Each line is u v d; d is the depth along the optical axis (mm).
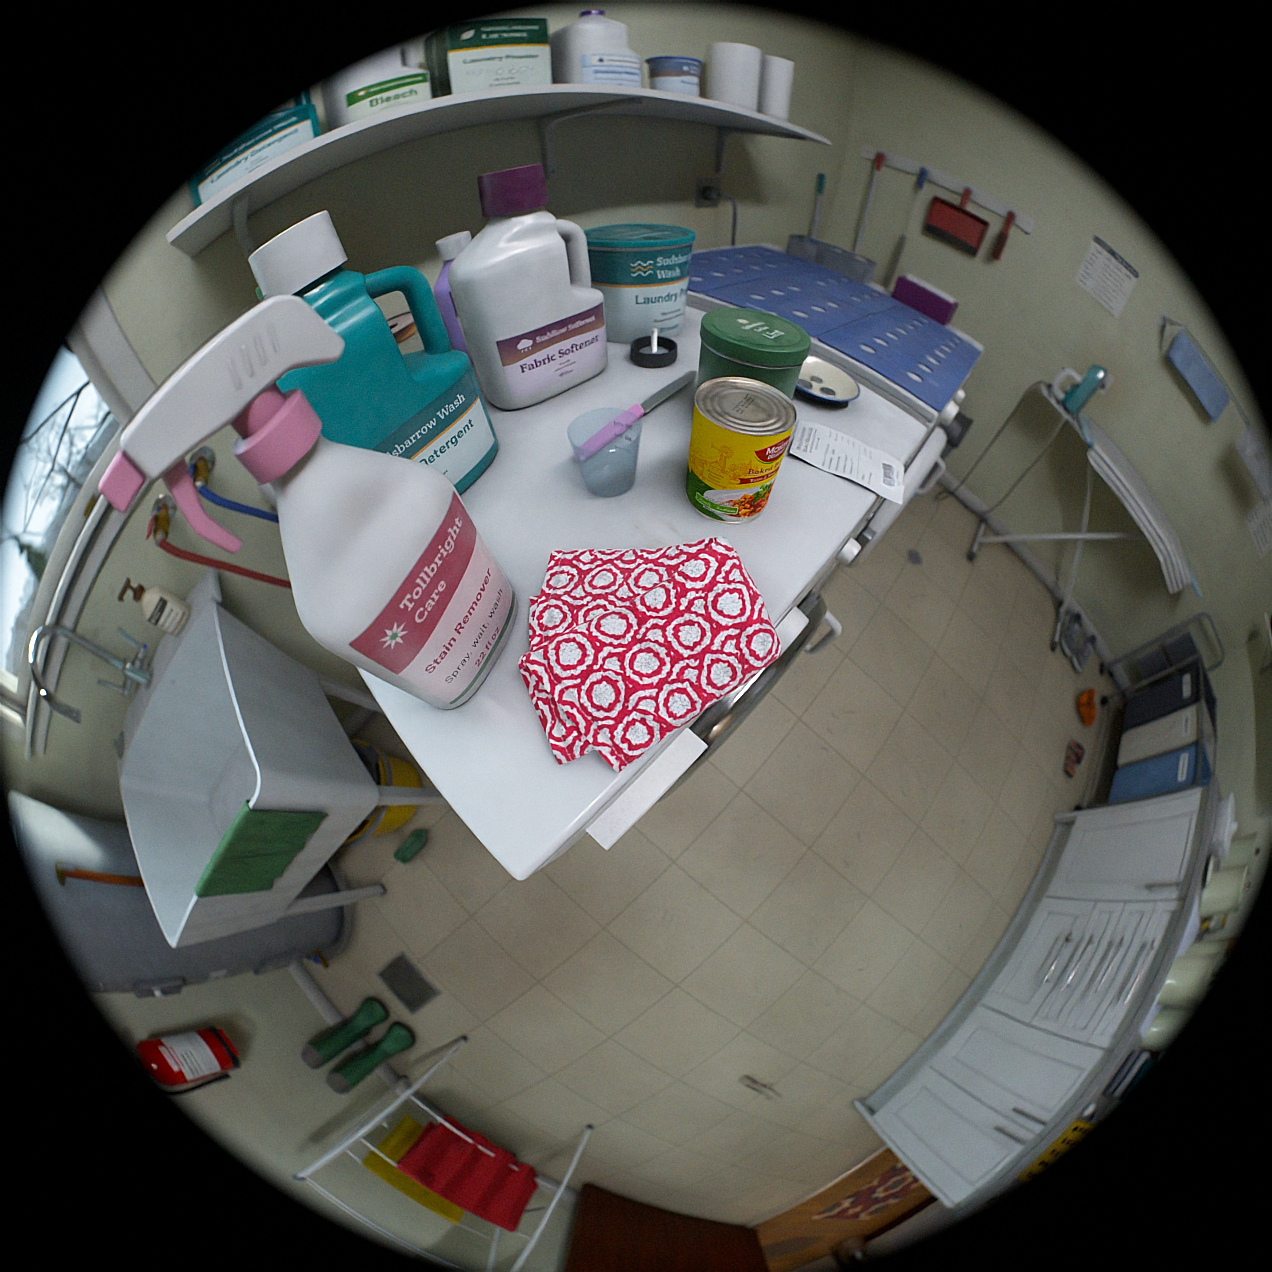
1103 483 879
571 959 986
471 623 233
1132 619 1037
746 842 1124
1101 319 391
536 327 310
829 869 1081
